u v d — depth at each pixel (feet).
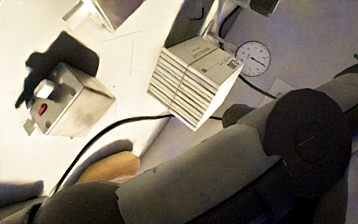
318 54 1.291
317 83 1.246
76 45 0.511
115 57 0.660
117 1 0.407
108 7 0.396
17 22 0.363
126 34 0.648
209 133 1.416
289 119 0.165
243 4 1.216
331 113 0.168
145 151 1.494
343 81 0.206
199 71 0.794
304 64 1.311
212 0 1.036
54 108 0.440
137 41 0.711
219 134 0.190
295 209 0.166
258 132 0.170
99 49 0.585
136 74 0.814
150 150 1.526
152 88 0.931
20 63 0.405
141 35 0.713
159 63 0.889
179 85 0.838
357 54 1.185
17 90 0.425
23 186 0.577
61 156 0.679
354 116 0.170
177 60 0.836
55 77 0.474
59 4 0.421
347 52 1.216
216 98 0.817
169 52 0.854
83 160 0.822
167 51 0.858
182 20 0.890
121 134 0.990
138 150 1.346
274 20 1.462
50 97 0.440
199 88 0.792
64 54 0.493
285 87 1.306
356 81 0.201
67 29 0.467
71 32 0.480
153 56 0.848
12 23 0.355
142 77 0.864
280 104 0.172
